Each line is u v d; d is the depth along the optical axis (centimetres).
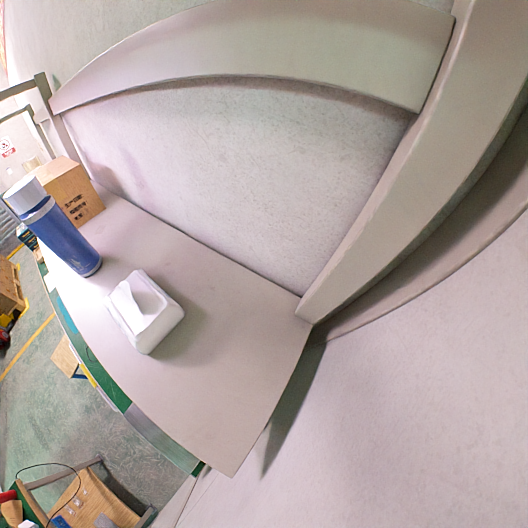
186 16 6.9
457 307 7.6
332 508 5.2
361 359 16.0
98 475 58.5
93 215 41.5
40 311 133.9
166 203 37.8
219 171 22.9
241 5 5.6
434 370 7.0
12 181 142.1
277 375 22.9
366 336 17.6
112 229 39.1
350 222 17.9
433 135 5.7
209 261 35.1
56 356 81.5
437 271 10.5
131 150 30.3
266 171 19.2
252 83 12.7
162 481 69.5
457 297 7.9
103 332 23.8
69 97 21.0
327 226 20.0
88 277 29.9
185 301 29.2
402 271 16.0
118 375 20.2
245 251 33.8
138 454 79.6
